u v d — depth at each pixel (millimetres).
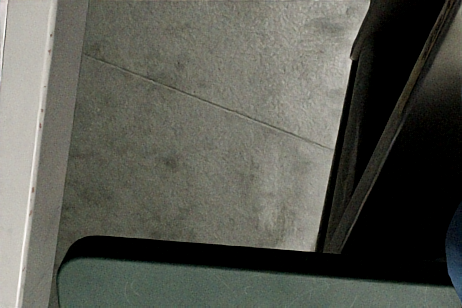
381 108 1197
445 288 575
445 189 687
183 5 1605
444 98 660
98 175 1754
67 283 609
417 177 686
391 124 703
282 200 1724
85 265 602
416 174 685
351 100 1236
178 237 1783
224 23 1608
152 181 1744
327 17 1580
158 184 1745
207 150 1705
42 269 447
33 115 386
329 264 589
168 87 1667
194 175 1728
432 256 644
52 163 418
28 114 387
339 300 588
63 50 392
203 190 1737
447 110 663
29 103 385
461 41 643
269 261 592
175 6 1607
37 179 400
